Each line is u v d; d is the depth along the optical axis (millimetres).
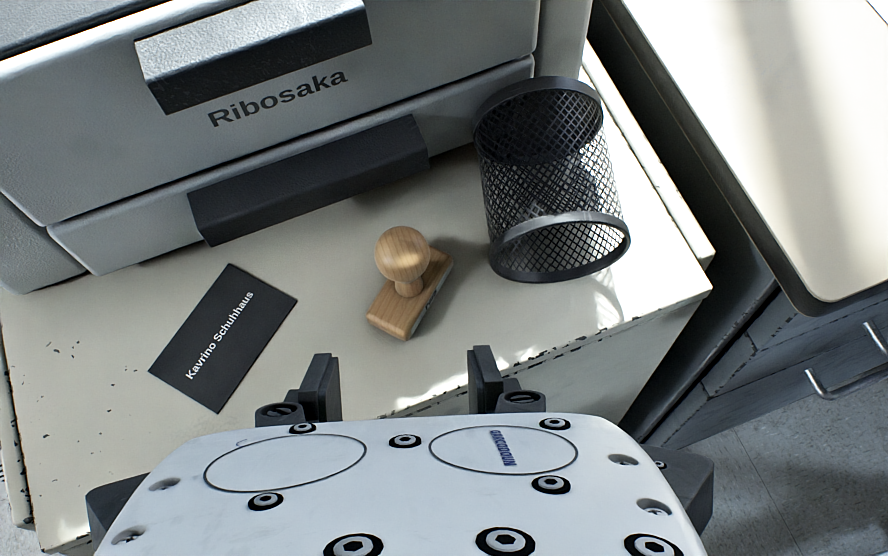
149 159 412
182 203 455
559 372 525
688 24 525
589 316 479
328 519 116
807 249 455
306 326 489
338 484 128
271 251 511
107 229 451
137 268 513
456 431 154
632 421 965
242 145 429
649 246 495
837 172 474
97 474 460
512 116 482
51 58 333
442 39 414
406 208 518
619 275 489
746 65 509
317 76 403
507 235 429
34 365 490
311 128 438
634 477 133
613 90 544
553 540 109
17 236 445
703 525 167
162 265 512
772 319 565
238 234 458
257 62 343
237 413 469
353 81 417
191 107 390
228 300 498
